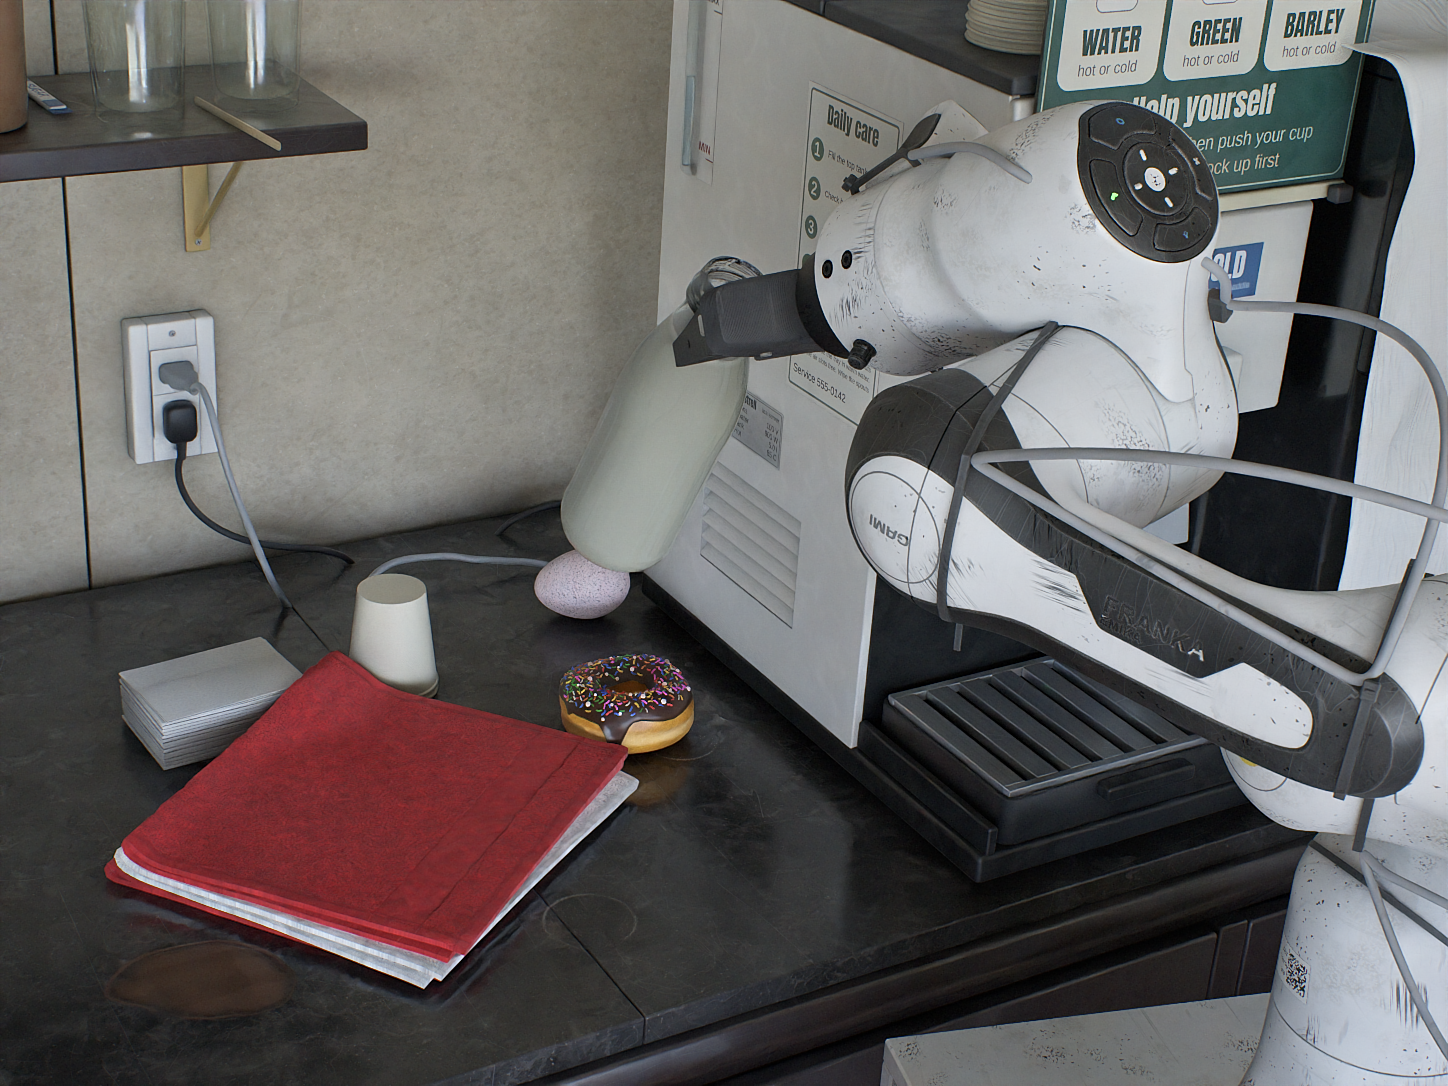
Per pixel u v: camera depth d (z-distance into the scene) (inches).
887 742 64.83
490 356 79.35
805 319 41.79
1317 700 32.01
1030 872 62.97
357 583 76.19
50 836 61.60
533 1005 56.24
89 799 63.35
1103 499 35.81
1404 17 61.43
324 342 75.83
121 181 70.07
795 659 68.04
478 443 80.54
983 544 34.60
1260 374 62.74
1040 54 56.38
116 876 59.82
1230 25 56.65
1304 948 45.76
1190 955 67.05
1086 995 65.26
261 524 77.39
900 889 61.81
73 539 74.07
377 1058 54.05
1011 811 61.26
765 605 69.00
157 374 72.21
